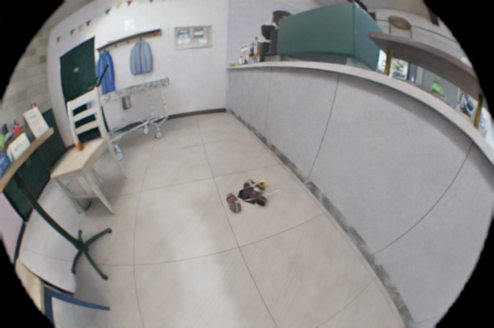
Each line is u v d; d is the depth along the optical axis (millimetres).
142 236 664
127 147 1509
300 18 532
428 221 224
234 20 1488
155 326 268
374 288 378
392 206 421
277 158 1374
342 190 726
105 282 358
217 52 1844
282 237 736
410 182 331
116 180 1017
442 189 174
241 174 1165
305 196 989
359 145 571
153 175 1107
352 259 572
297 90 882
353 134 590
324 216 842
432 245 169
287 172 1207
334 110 660
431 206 221
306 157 988
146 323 264
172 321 318
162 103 2091
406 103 278
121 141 1665
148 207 841
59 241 373
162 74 1771
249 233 758
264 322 361
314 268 571
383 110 395
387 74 322
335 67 500
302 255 640
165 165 1226
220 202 929
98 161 1247
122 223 702
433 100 141
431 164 226
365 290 391
